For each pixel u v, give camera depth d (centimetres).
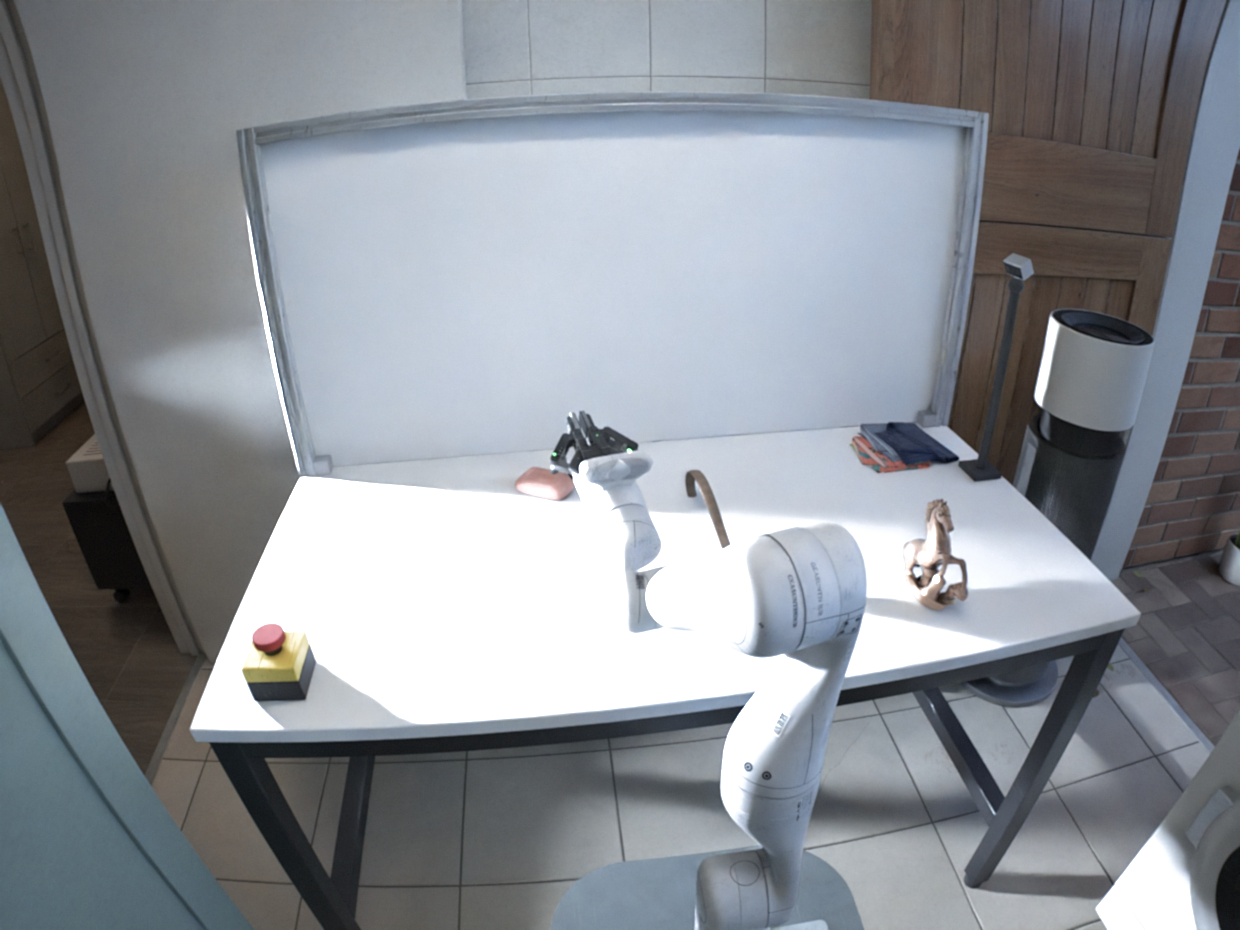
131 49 110.0
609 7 133.2
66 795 56.6
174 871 72.0
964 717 164.0
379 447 129.4
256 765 80.8
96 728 63.0
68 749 58.3
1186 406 181.9
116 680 175.6
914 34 118.4
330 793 149.2
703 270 121.6
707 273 121.9
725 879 69.6
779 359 131.2
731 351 129.3
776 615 49.0
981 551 102.0
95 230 126.2
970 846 131.6
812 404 136.6
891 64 121.1
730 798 62.0
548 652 87.0
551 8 132.2
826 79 144.0
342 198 107.9
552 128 107.3
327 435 126.9
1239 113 135.7
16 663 52.6
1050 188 136.5
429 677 83.2
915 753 155.8
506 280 118.2
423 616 93.1
